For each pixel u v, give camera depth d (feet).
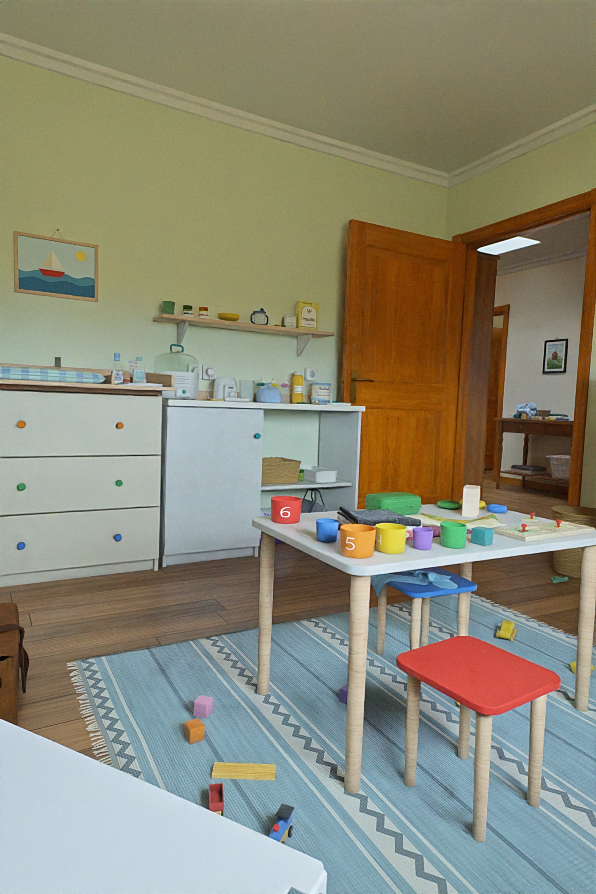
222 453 9.929
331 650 6.608
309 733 4.953
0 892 1.308
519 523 5.738
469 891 3.449
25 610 7.571
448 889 3.455
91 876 1.352
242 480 10.156
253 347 11.801
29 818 1.526
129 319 10.556
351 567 4.024
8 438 8.188
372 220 12.966
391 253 12.421
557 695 5.804
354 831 3.867
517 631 7.407
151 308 10.733
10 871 1.363
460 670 4.144
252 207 11.545
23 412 8.253
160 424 9.222
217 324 10.835
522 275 21.769
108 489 8.911
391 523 4.560
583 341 10.794
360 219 12.809
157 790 1.638
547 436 20.826
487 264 15.297
